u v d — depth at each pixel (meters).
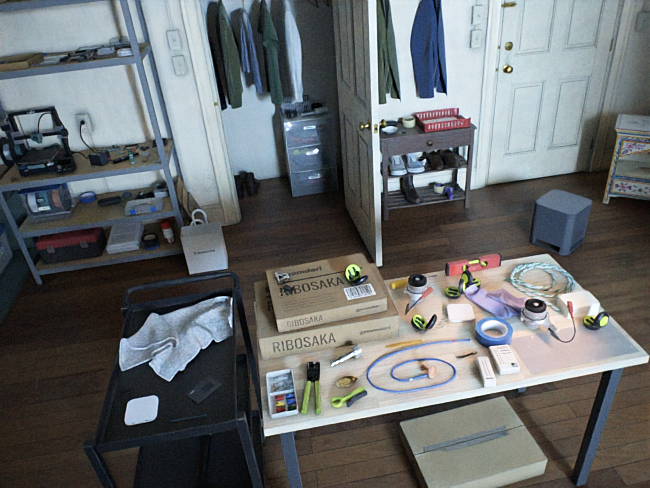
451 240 3.605
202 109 3.548
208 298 1.931
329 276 1.823
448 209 3.987
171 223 3.890
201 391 1.538
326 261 1.905
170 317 1.838
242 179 4.711
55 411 2.543
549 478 2.045
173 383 1.580
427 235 3.686
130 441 1.375
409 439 2.138
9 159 3.294
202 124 3.622
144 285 1.925
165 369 1.615
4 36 3.138
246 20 4.030
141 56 2.943
